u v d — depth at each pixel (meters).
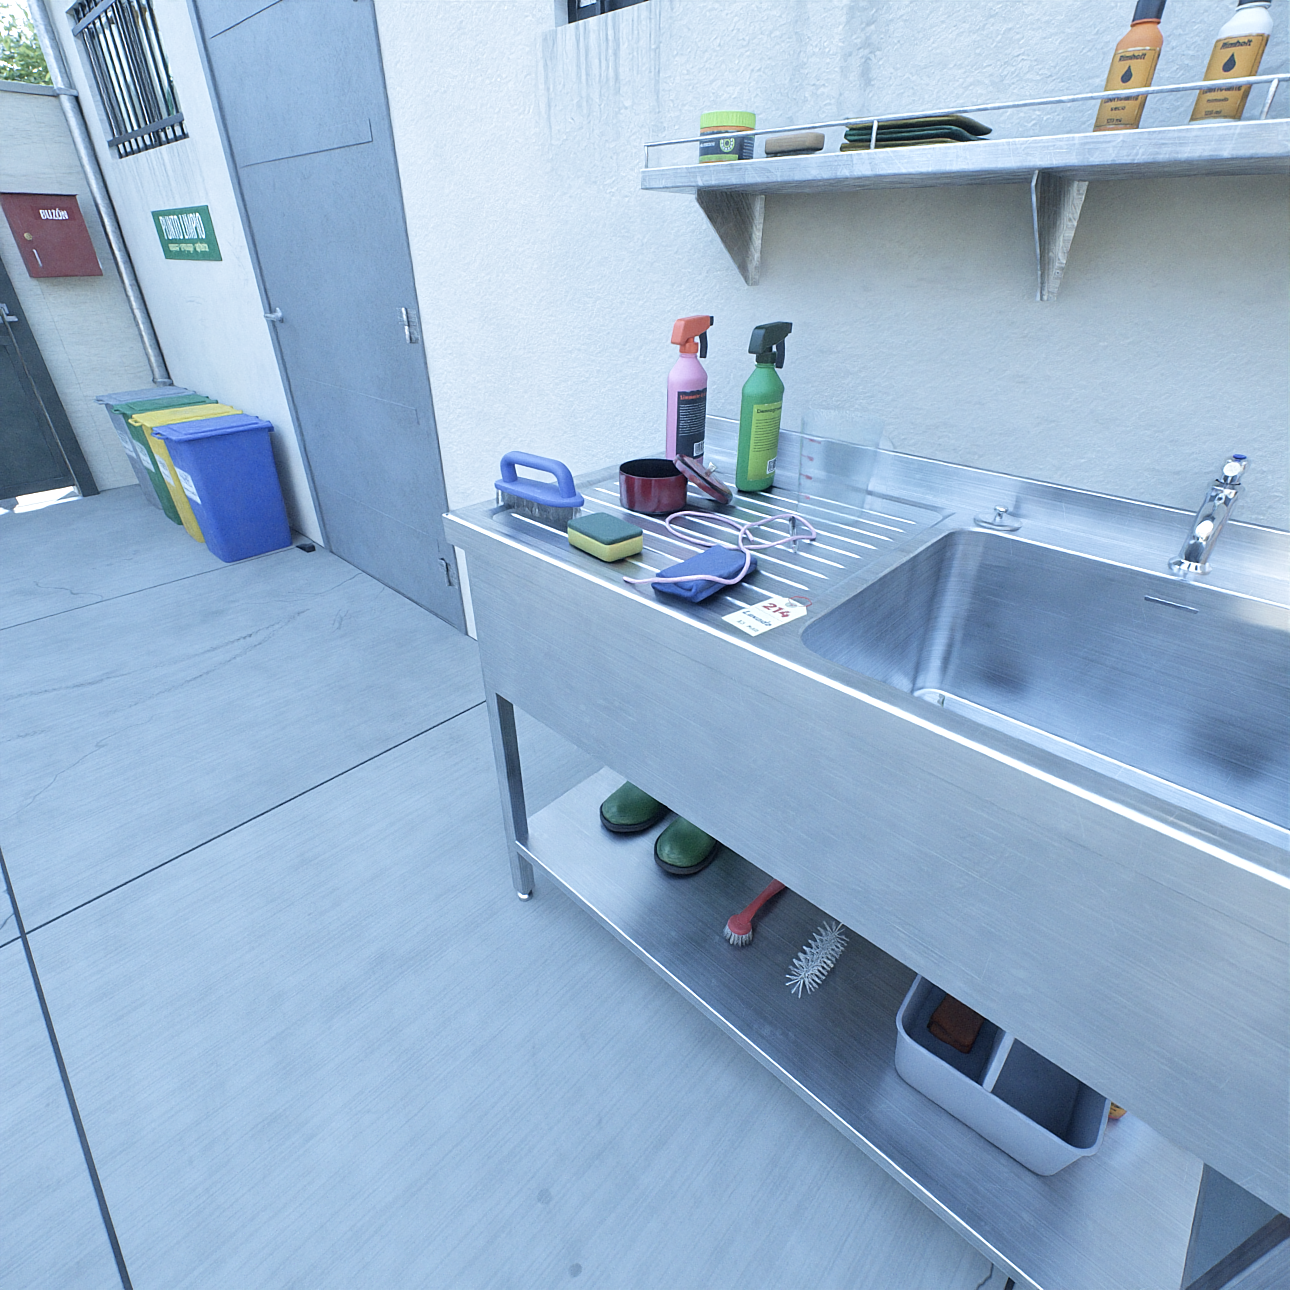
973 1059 1.001
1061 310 0.899
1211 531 0.763
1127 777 0.934
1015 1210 0.843
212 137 2.419
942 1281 0.933
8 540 3.260
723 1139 1.085
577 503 0.983
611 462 1.616
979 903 0.613
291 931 1.410
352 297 2.160
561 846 1.359
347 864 1.564
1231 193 0.749
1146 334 0.847
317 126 1.936
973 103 0.879
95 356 3.693
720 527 0.990
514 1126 1.099
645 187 1.041
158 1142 1.072
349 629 2.521
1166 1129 0.566
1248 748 0.847
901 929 0.693
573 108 1.311
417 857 1.585
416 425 2.184
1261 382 0.791
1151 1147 0.903
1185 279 0.803
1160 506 0.893
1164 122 0.764
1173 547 0.899
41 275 3.329
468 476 2.082
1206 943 0.486
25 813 1.693
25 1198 1.004
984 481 1.034
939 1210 0.854
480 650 1.152
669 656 0.785
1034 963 0.596
